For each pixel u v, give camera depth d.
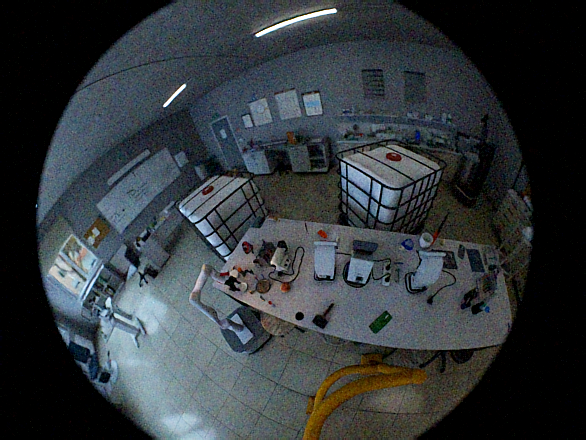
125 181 2.937
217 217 1.709
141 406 0.688
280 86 2.929
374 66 1.814
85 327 1.444
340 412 0.769
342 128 3.218
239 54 1.642
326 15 0.755
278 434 0.675
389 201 1.240
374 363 0.857
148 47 0.462
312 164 3.884
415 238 1.153
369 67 1.880
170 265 2.906
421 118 2.049
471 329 0.437
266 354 1.422
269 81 2.891
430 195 1.409
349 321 0.900
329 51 1.918
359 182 1.556
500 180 1.148
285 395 1.033
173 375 1.235
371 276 1.077
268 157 4.204
